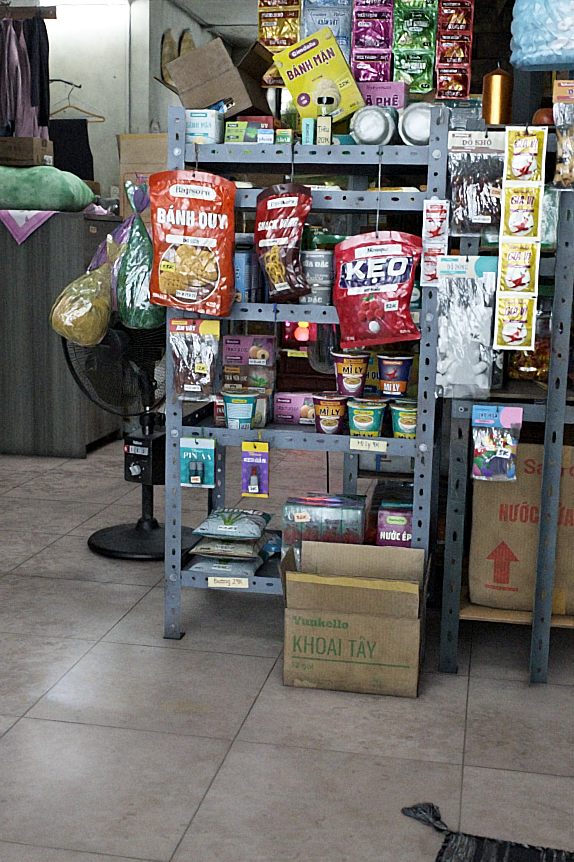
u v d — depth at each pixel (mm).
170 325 2579
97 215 4922
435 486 3009
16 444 4981
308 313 2571
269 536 2884
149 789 1989
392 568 2583
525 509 2541
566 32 2139
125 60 7229
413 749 2173
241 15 9000
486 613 2562
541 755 2161
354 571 2599
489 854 1799
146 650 2659
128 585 3152
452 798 1984
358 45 2858
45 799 1945
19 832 1835
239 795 1976
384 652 2412
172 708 2335
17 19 5247
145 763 2087
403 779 2050
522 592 2574
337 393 2745
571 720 2325
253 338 2928
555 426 2426
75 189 4865
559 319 2389
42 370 4902
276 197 2464
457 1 2805
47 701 2354
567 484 2512
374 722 2291
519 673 2574
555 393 2415
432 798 1982
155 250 2467
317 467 4869
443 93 2841
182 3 8598
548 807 1961
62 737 2187
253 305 2571
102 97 7296
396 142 2721
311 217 7202
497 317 2283
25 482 4430
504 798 1989
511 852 1806
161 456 3490
